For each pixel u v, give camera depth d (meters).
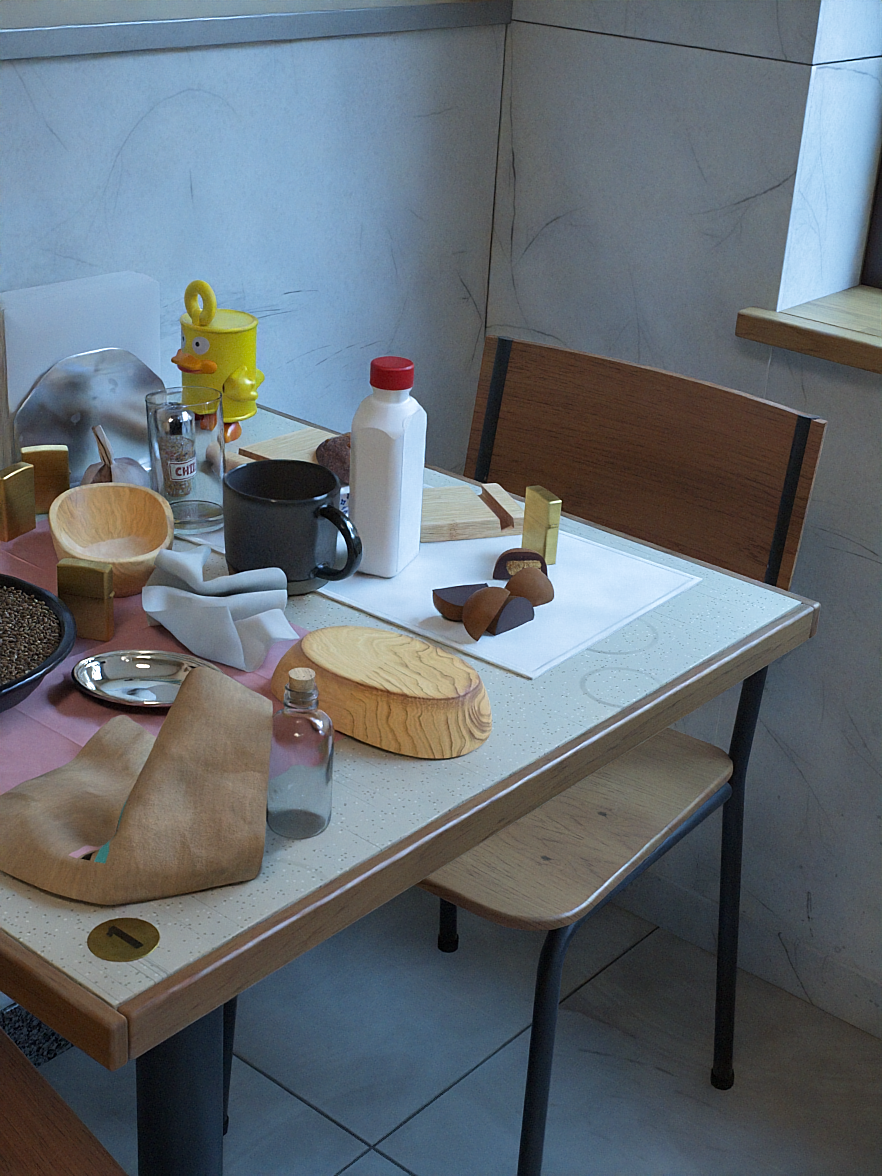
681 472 1.709
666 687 1.188
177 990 0.856
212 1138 1.483
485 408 1.806
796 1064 1.964
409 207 1.924
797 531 1.619
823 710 1.941
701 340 1.905
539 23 1.928
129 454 1.498
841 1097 1.917
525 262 2.035
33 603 1.170
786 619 1.303
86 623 1.192
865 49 1.802
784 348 1.800
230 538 1.276
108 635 1.194
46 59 1.487
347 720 1.086
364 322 1.926
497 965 2.100
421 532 1.384
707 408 1.679
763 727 2.003
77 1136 1.168
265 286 1.785
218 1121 1.486
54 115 1.512
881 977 1.995
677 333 1.923
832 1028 2.027
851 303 1.880
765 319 1.805
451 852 1.019
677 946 2.158
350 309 1.900
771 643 1.285
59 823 0.953
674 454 1.711
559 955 1.460
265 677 1.163
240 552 1.271
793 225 1.801
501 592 1.221
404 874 0.986
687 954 2.144
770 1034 2.010
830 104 1.780
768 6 1.738
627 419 1.736
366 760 1.071
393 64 1.830
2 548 1.334
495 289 2.077
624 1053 1.963
